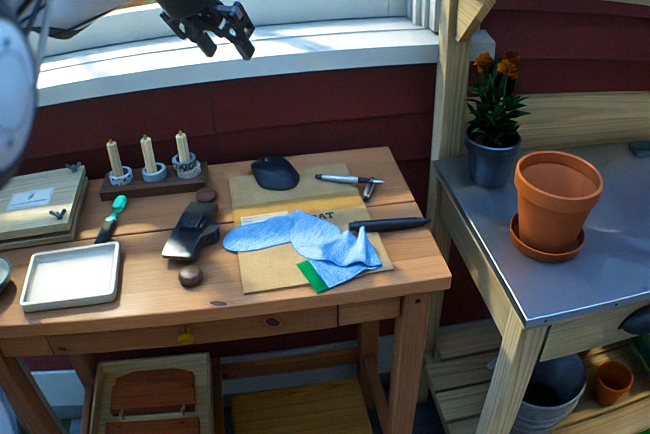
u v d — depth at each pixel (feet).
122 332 2.592
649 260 2.616
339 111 3.477
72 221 2.920
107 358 4.372
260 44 3.135
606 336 2.666
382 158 3.460
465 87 3.197
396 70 3.402
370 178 3.130
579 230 2.589
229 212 3.041
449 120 3.307
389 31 3.258
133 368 4.156
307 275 2.594
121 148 3.383
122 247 2.812
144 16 3.177
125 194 3.154
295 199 3.102
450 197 3.213
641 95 3.439
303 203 3.069
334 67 3.140
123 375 4.087
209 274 2.641
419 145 3.716
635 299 2.439
